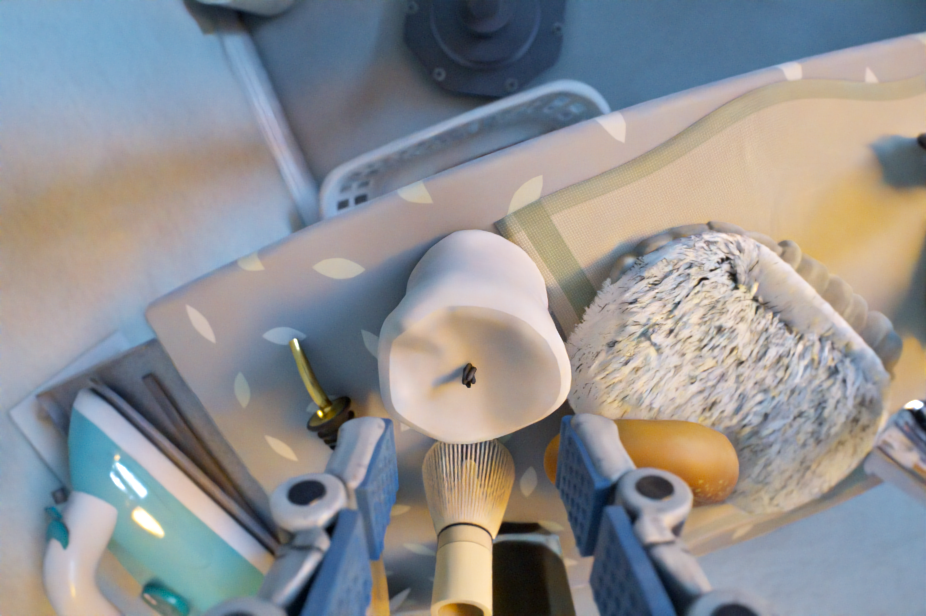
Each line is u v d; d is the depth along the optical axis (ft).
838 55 0.516
